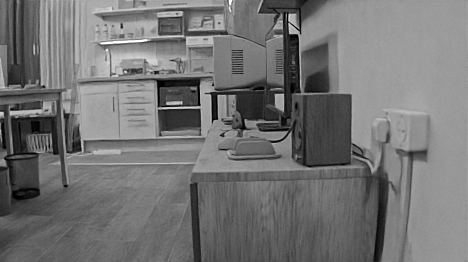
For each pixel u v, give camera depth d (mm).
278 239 856
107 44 4562
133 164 3499
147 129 4141
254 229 851
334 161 857
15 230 1747
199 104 4547
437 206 619
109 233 1786
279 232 853
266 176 835
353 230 858
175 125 4685
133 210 2154
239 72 2343
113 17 4527
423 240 665
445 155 595
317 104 834
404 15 725
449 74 572
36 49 4482
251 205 843
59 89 2493
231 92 2136
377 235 911
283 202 844
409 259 721
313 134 842
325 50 1408
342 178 840
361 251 866
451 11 545
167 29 4520
